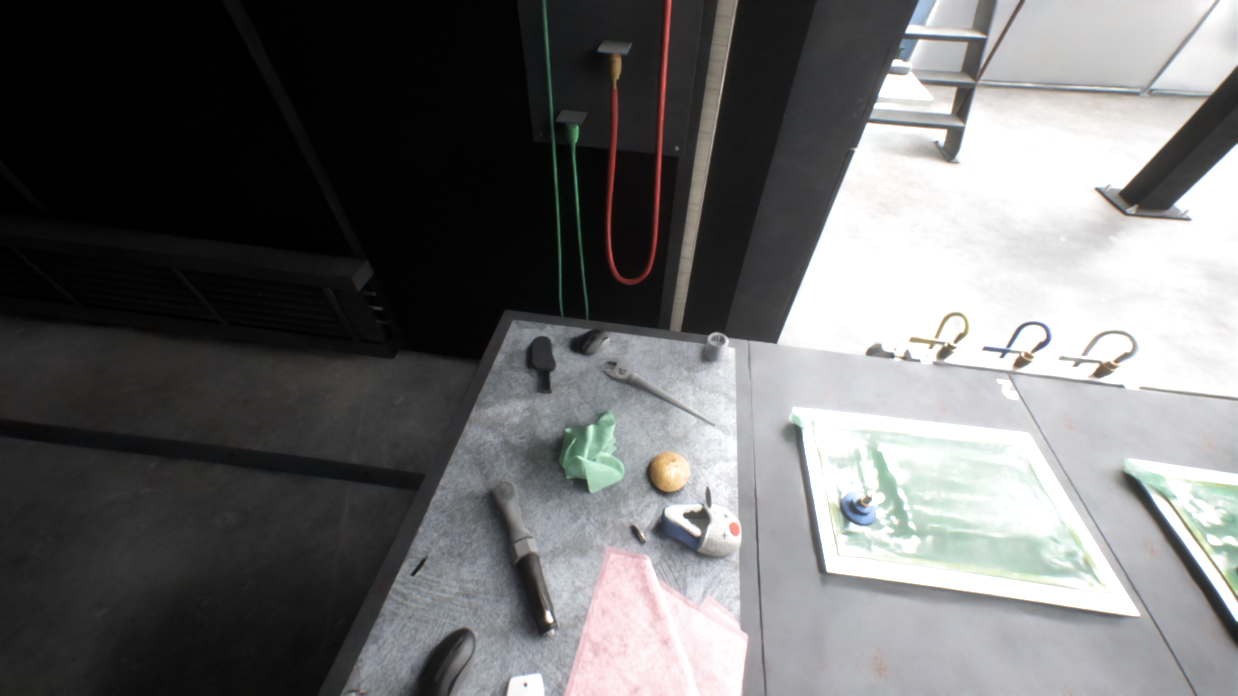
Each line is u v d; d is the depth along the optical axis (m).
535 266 1.462
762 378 1.030
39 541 1.344
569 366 1.027
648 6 0.925
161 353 1.810
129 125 1.297
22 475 1.470
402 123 1.177
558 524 0.788
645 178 1.197
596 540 0.773
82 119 1.305
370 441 1.589
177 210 1.495
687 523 0.742
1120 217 2.850
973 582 0.741
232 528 1.379
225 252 1.524
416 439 1.602
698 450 0.898
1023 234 2.686
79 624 1.215
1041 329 2.136
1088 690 0.672
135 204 1.501
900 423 0.942
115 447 1.537
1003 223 2.761
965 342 2.056
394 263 1.534
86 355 1.790
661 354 1.064
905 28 1.004
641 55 0.988
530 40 0.997
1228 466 0.935
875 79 1.077
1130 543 0.818
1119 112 4.048
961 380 1.053
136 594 1.262
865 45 1.033
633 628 0.682
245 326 1.836
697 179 1.196
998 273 2.418
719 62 0.997
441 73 1.076
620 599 0.707
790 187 1.291
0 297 1.795
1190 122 2.676
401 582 0.717
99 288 1.684
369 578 1.300
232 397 1.687
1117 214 2.874
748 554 0.769
